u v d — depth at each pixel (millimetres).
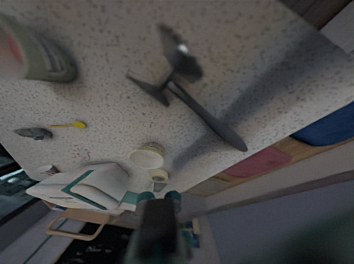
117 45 99
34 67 85
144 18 86
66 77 115
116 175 214
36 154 249
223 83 111
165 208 79
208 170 219
